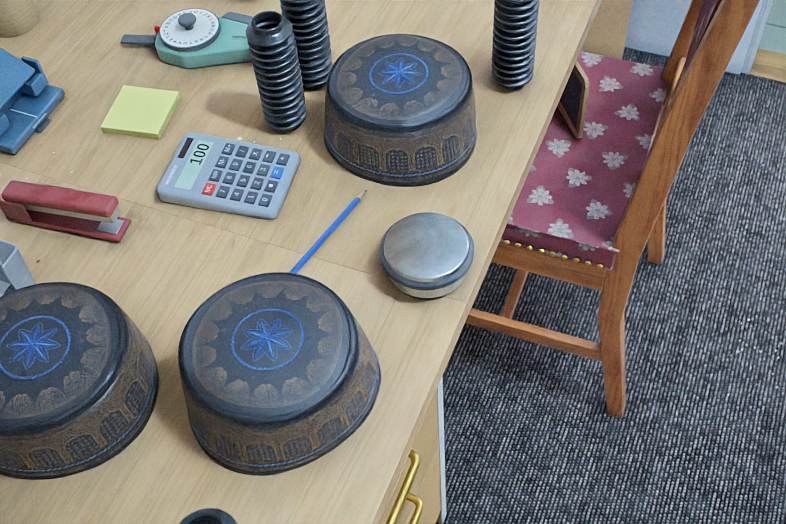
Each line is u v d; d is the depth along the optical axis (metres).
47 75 1.239
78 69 1.244
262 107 1.133
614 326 1.513
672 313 1.863
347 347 0.870
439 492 1.494
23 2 1.268
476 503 1.643
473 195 1.082
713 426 1.712
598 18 2.245
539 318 1.869
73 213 1.052
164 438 0.912
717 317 1.853
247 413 0.832
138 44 1.270
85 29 1.294
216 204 1.072
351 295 1.005
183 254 1.048
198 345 0.875
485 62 1.218
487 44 1.239
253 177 1.095
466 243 0.989
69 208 1.037
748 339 1.820
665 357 1.803
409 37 1.122
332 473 0.883
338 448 0.898
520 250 1.443
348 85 1.078
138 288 1.023
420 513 1.178
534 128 1.143
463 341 1.845
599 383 1.776
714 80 1.071
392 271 0.978
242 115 1.178
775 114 2.180
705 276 1.913
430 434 1.282
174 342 0.979
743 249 1.950
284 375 0.848
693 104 1.108
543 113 1.158
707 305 1.871
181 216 1.082
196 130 1.166
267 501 0.869
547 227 1.391
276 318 0.885
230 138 1.155
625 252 1.361
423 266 0.971
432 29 1.262
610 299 1.461
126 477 0.889
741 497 1.629
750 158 2.101
